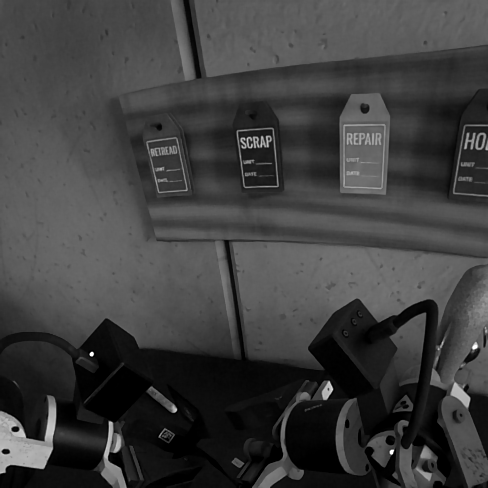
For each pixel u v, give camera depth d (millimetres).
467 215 457
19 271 879
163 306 811
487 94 340
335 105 423
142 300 818
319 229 558
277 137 458
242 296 723
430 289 573
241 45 419
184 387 771
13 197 722
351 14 360
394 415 238
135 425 389
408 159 438
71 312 924
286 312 714
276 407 368
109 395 281
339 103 420
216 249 669
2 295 967
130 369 273
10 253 844
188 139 521
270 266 656
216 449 356
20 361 1170
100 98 525
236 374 771
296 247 612
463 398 233
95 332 309
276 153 474
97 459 327
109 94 517
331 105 425
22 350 1122
